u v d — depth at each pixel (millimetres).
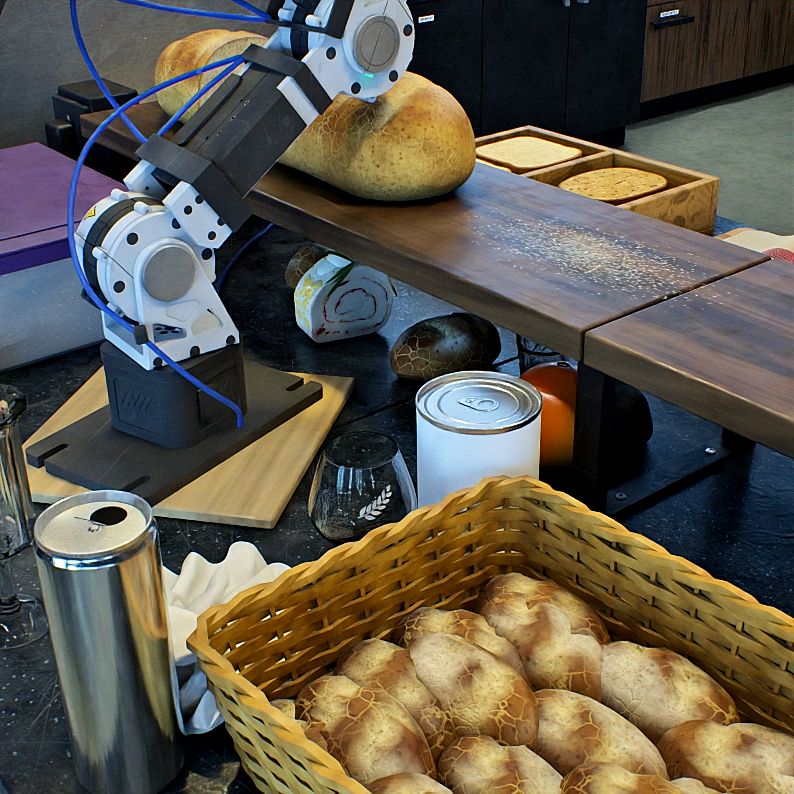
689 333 764
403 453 936
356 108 974
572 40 4403
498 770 584
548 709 624
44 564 557
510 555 747
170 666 606
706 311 794
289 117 873
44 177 1203
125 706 590
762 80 5642
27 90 1443
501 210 981
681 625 664
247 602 638
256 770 616
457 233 935
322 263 1101
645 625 682
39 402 1023
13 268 1030
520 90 4328
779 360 727
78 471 882
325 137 995
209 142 874
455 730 617
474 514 730
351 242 947
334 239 965
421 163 964
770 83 5689
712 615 646
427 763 594
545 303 810
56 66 1455
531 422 754
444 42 4035
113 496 596
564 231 934
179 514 856
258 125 860
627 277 849
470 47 4113
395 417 988
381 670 642
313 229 985
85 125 1276
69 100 1372
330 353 1098
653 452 930
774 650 618
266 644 653
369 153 966
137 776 611
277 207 1019
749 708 635
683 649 661
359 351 1101
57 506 587
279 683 664
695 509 858
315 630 674
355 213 981
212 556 818
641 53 4658
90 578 553
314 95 882
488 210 982
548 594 700
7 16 1398
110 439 924
